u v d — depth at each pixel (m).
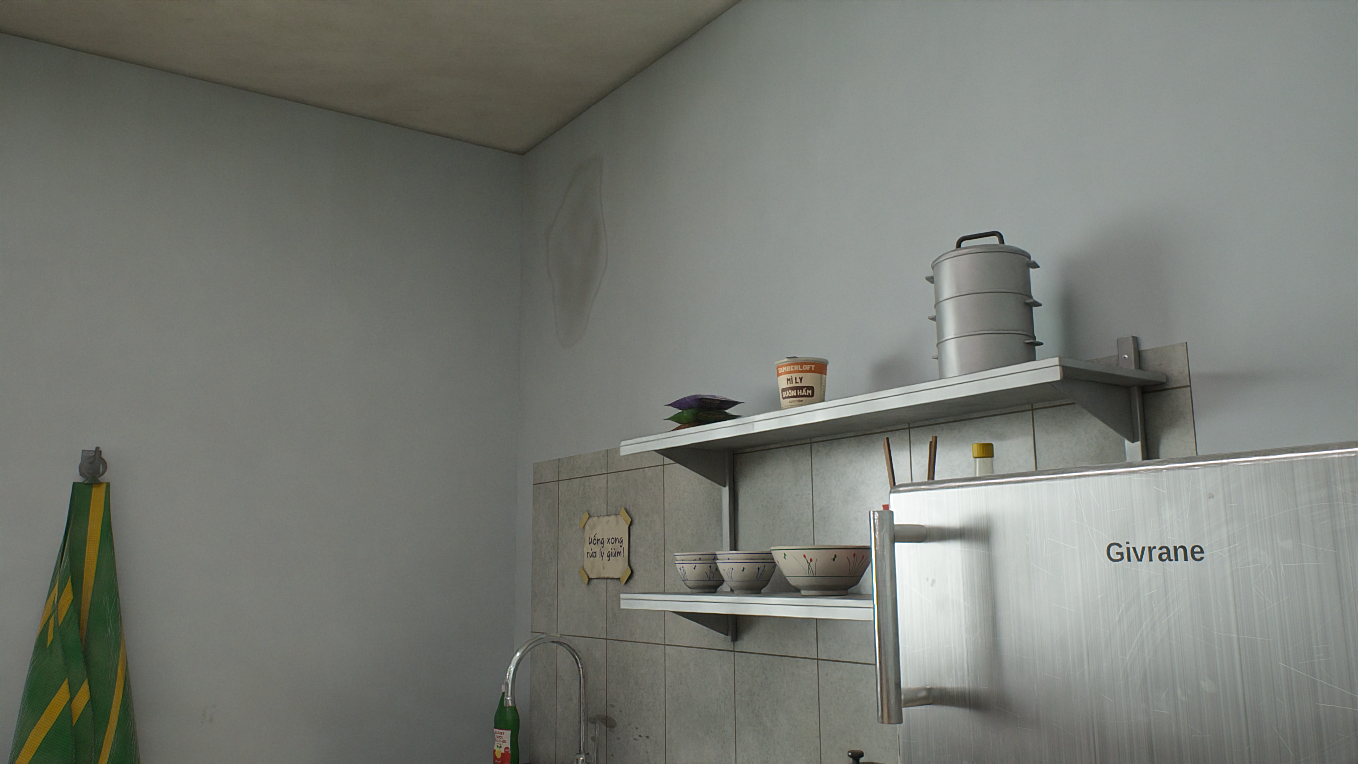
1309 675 0.696
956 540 0.947
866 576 1.858
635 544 2.481
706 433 1.883
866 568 1.741
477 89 2.751
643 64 2.622
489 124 2.968
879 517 0.947
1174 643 0.773
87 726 2.257
